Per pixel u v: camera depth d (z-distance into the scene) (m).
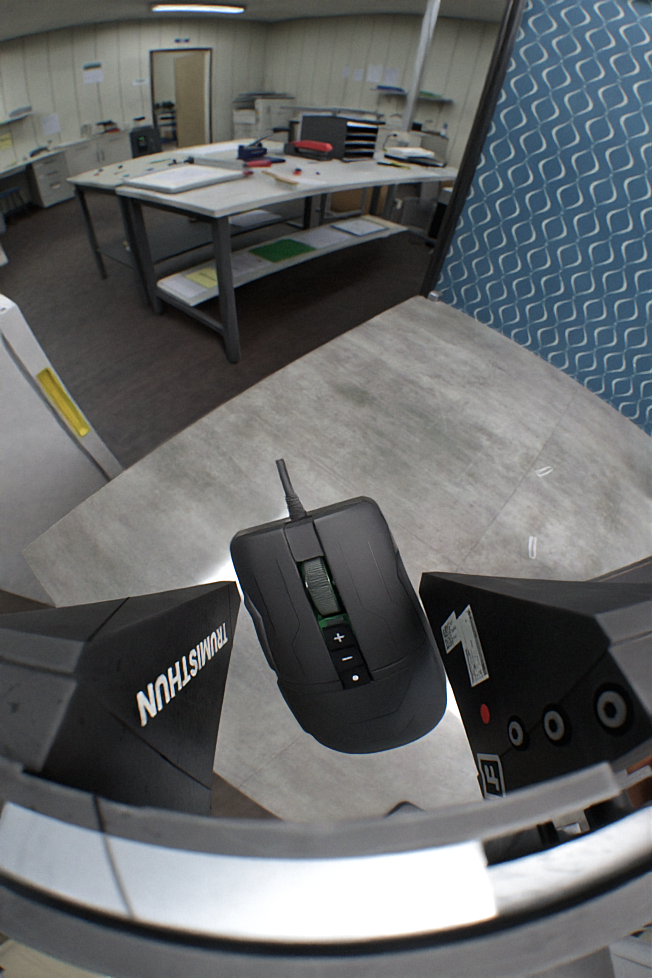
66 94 1.992
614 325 0.464
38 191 2.629
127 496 0.390
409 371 0.538
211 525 0.384
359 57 2.613
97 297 1.762
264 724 0.282
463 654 0.085
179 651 0.066
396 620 0.107
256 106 3.449
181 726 0.058
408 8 1.521
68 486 0.716
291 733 0.280
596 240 0.390
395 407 0.496
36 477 0.621
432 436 0.475
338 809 0.239
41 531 0.703
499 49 0.216
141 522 0.376
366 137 1.412
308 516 0.119
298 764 0.263
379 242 2.360
